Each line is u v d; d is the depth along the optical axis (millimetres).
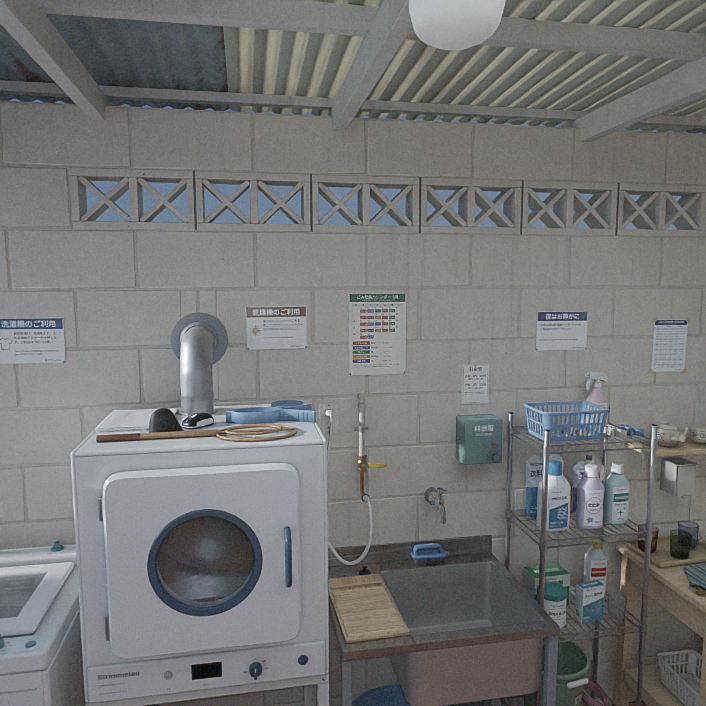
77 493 1506
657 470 2497
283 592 1590
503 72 1915
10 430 2019
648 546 2165
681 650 2431
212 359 1953
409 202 2232
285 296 2135
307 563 1637
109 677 1565
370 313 2194
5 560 1908
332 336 2184
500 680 1894
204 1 1408
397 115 2337
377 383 2234
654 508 2514
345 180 2130
